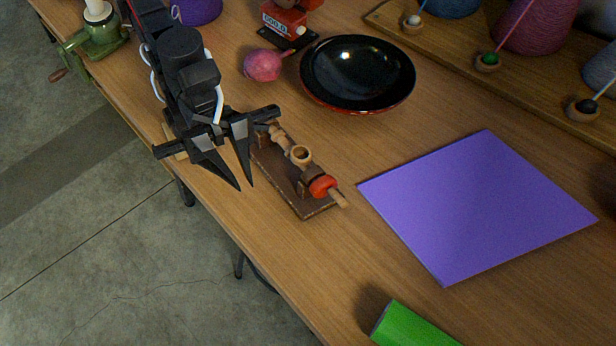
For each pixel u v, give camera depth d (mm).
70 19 1260
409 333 571
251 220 774
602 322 568
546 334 576
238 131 562
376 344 621
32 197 1935
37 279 1703
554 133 716
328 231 727
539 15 736
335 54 876
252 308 1431
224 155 864
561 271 610
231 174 541
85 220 1793
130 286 1585
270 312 1409
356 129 817
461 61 818
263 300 1435
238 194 809
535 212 651
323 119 848
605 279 592
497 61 781
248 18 1061
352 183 761
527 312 595
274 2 951
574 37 783
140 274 1600
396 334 575
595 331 565
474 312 611
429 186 713
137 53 1100
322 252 711
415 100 817
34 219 1866
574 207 640
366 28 945
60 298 1633
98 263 1670
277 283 704
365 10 974
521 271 623
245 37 1029
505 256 630
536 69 769
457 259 644
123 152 1936
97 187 1869
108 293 1593
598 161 675
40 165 2026
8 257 1795
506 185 682
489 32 837
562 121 708
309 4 885
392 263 674
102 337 1510
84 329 1543
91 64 1125
